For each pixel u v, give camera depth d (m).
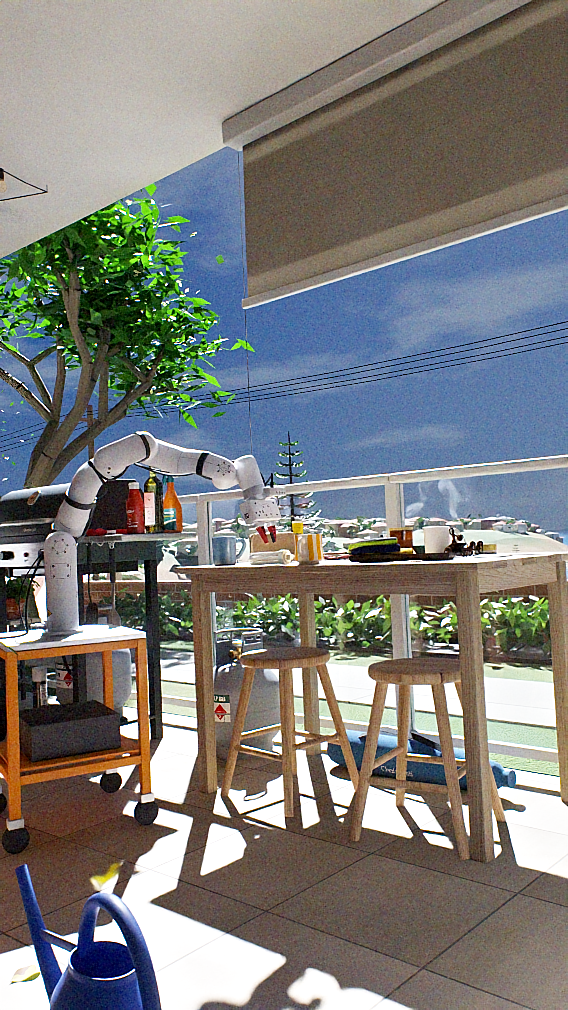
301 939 1.688
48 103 3.309
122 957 1.287
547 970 1.536
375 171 3.057
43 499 3.405
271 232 3.399
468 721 2.055
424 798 2.541
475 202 2.784
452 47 2.853
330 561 2.630
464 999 1.452
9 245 4.794
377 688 2.251
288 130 3.347
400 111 2.990
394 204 2.999
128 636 2.414
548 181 2.617
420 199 2.927
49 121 3.445
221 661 3.258
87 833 2.372
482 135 2.770
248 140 3.472
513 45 2.703
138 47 2.968
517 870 1.982
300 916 1.789
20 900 1.945
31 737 2.330
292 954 1.630
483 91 2.771
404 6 2.811
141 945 1.155
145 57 3.028
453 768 2.109
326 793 2.632
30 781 2.266
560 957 1.579
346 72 3.061
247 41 2.959
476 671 2.045
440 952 1.614
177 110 3.397
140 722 2.417
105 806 2.609
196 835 2.310
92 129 3.522
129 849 2.230
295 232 3.313
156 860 2.143
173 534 3.242
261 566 2.475
